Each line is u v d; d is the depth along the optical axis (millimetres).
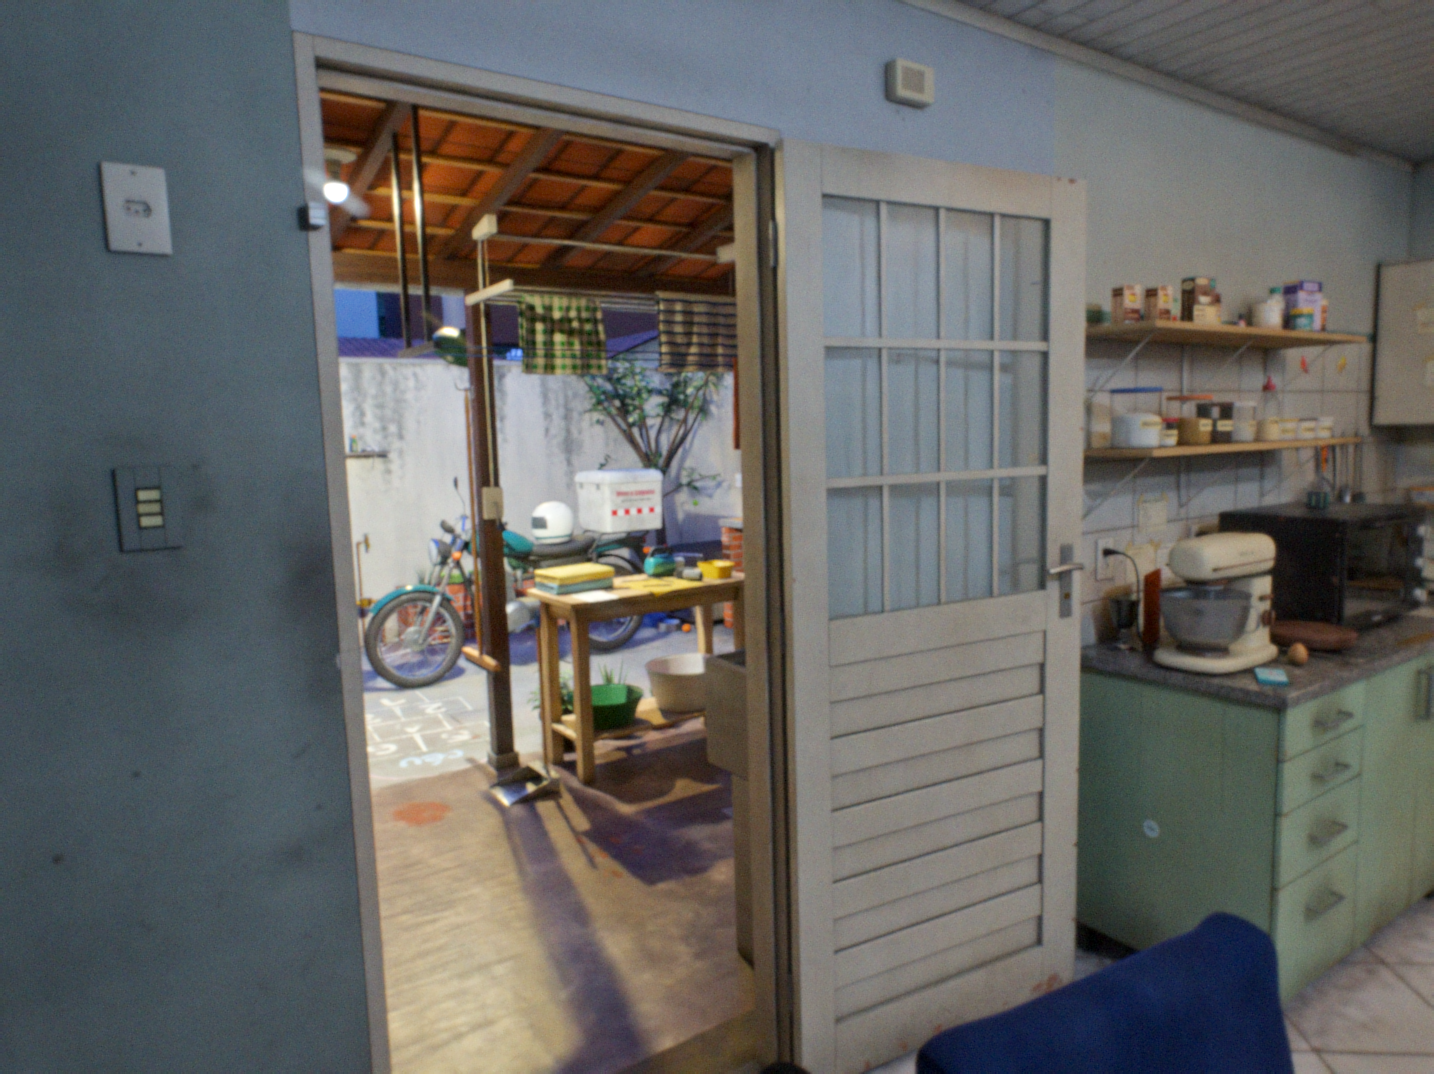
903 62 2027
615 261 4515
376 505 6911
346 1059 1539
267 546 1411
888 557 2066
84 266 1256
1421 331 3437
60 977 1302
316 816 1482
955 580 2311
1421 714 2587
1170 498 2845
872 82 2031
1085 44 2422
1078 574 2342
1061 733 2363
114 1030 1345
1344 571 2545
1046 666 2317
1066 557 2311
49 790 1278
